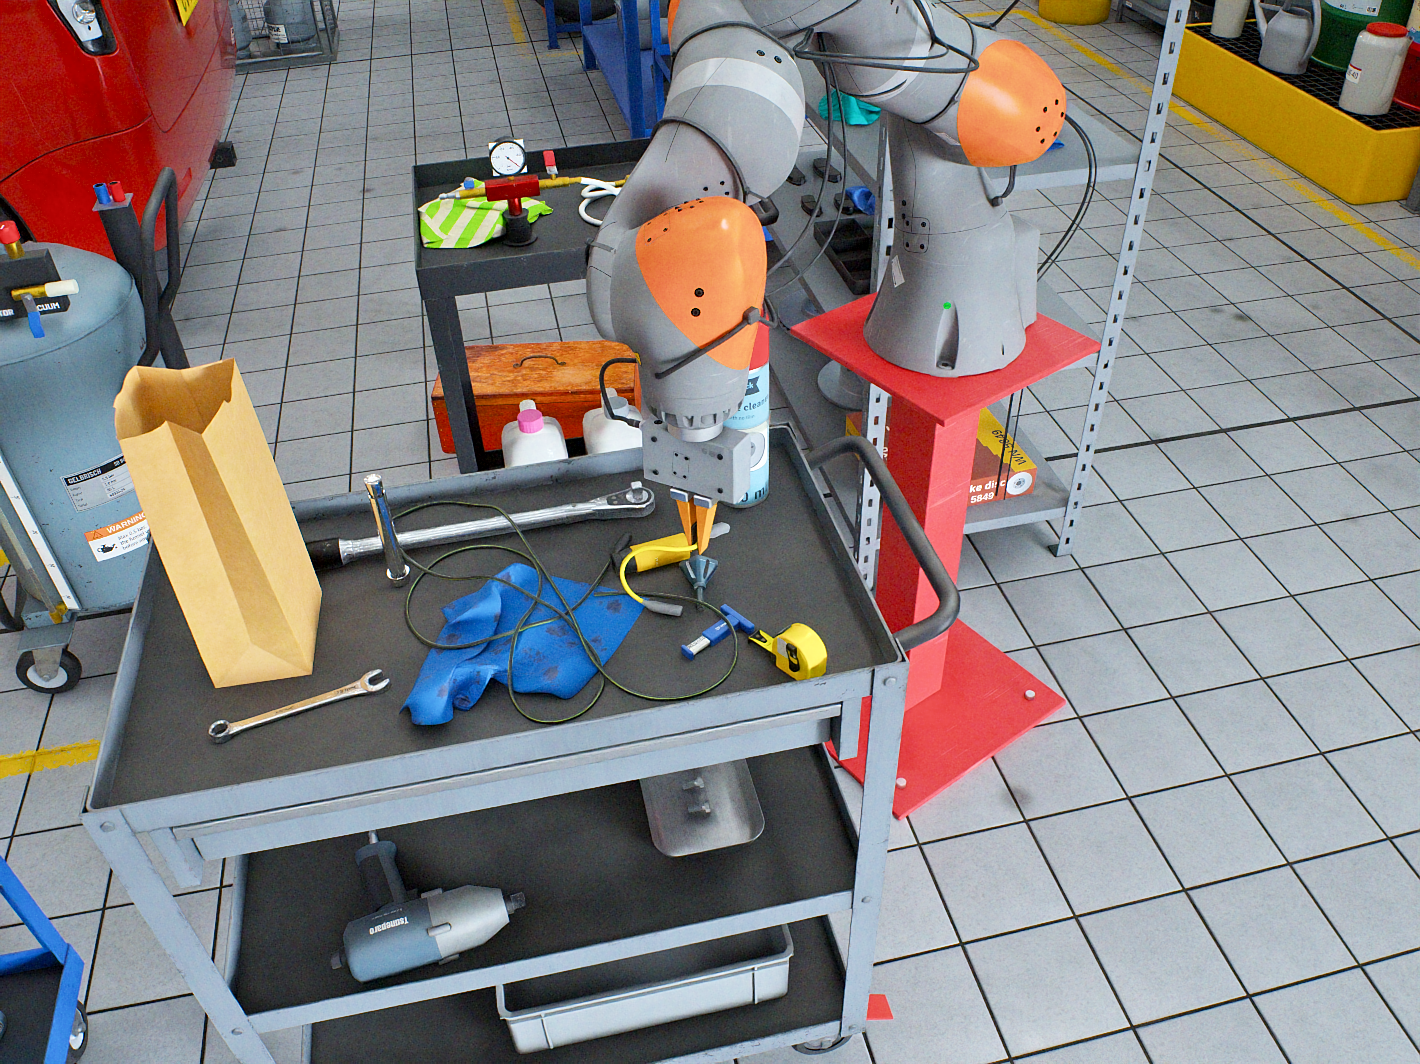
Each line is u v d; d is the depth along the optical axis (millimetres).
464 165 2151
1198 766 2051
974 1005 1719
